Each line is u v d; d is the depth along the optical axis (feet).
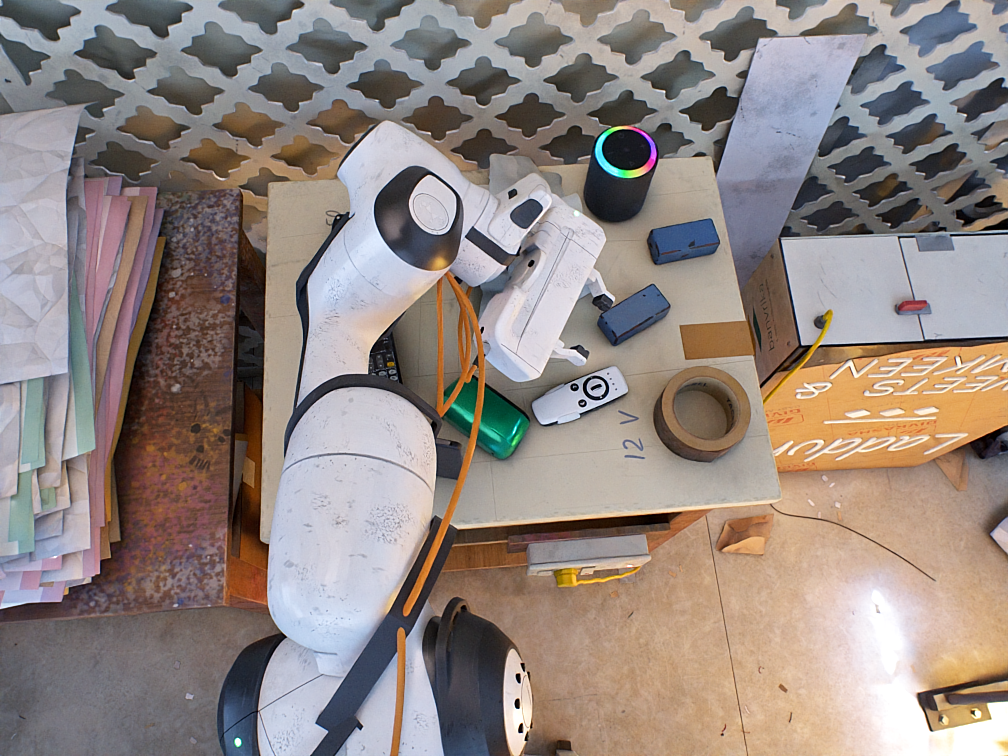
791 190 4.273
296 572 1.573
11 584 2.591
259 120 4.047
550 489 3.015
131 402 3.175
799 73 3.635
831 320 3.296
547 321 2.668
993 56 3.641
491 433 2.942
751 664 5.285
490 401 2.988
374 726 1.612
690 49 3.512
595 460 3.057
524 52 3.751
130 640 5.270
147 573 2.944
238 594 3.298
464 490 3.007
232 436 3.157
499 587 5.431
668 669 5.265
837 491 5.707
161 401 3.179
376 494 1.658
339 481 1.656
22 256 2.788
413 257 2.195
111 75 3.461
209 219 3.475
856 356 3.519
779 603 5.426
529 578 5.456
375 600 1.575
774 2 3.323
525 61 3.808
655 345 3.230
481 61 3.783
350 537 1.595
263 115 4.014
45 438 2.653
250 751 1.661
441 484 3.014
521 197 2.493
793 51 3.534
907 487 5.726
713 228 3.313
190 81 3.747
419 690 1.609
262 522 2.953
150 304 3.242
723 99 4.196
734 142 3.961
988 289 3.502
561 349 2.712
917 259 3.549
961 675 5.284
